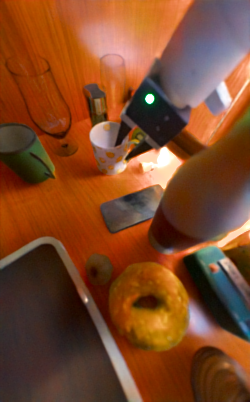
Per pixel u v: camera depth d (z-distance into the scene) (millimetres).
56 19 315
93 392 208
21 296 251
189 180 129
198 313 246
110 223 303
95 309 239
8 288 260
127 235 301
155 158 399
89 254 283
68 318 238
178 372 219
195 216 133
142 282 226
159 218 197
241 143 95
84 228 307
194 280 253
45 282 259
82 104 435
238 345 233
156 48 452
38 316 239
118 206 321
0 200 335
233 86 822
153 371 218
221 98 218
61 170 376
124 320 209
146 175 373
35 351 224
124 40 394
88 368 216
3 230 304
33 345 226
